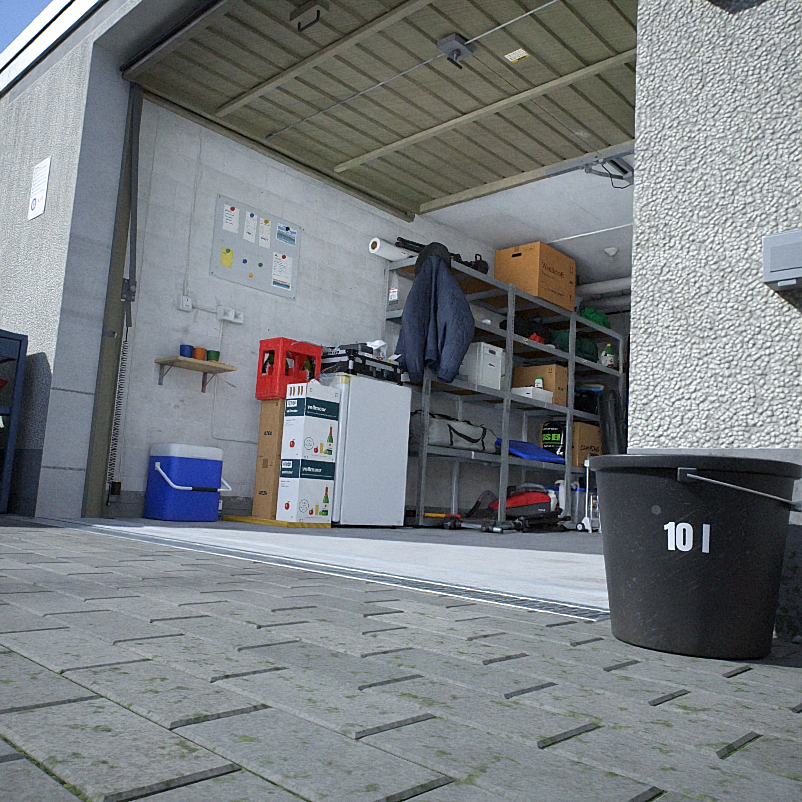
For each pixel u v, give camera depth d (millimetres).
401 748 536
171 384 3902
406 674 765
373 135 4076
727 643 944
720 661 933
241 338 4241
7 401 3622
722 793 489
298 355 4235
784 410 1196
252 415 4275
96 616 979
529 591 1568
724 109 1332
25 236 3762
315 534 3211
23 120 4031
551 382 5914
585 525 5943
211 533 2835
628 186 4807
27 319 3585
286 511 3777
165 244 3909
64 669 700
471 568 2029
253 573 1590
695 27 1393
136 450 3743
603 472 1058
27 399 3446
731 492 944
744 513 945
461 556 2453
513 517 6061
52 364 3298
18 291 3724
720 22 1360
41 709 573
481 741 563
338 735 557
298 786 457
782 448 1187
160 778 453
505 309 6032
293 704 630
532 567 2189
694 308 1321
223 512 4105
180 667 738
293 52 3327
